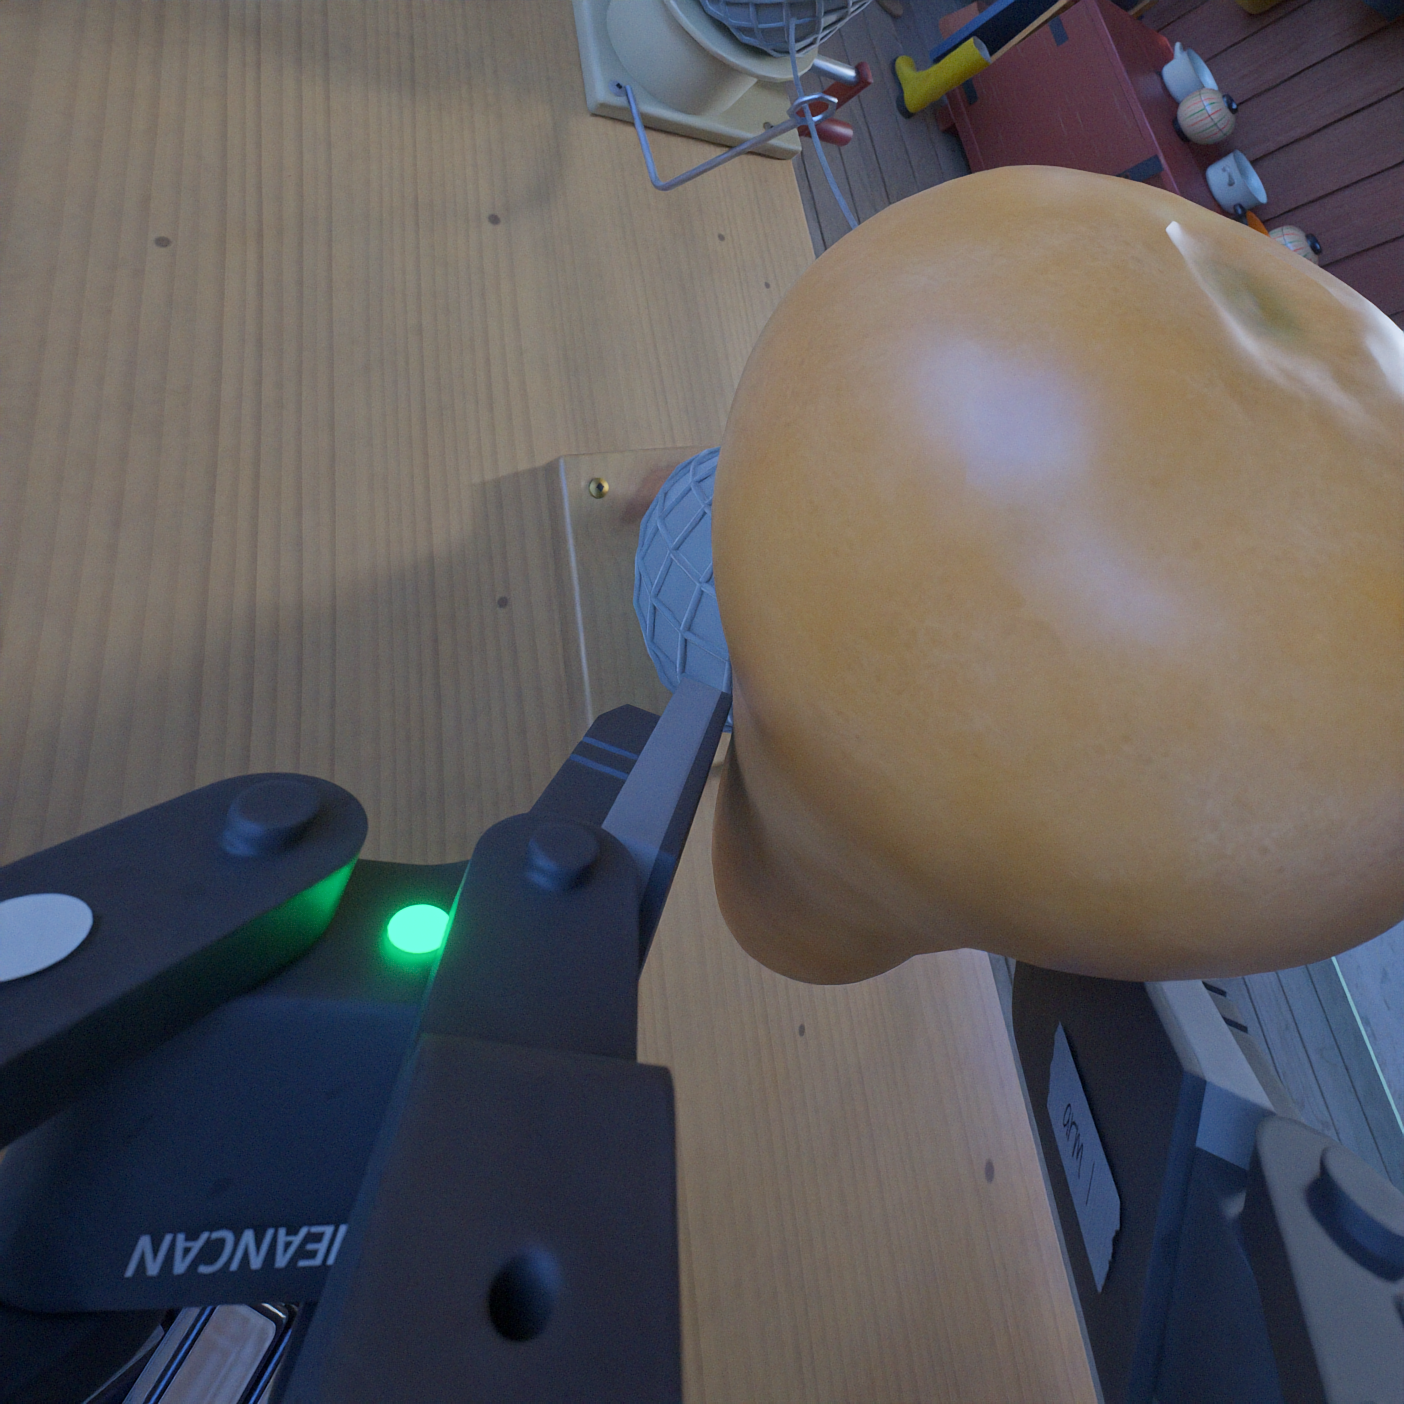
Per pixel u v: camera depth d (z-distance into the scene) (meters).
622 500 0.272
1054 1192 0.077
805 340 0.065
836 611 0.055
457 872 0.064
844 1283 0.235
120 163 0.227
